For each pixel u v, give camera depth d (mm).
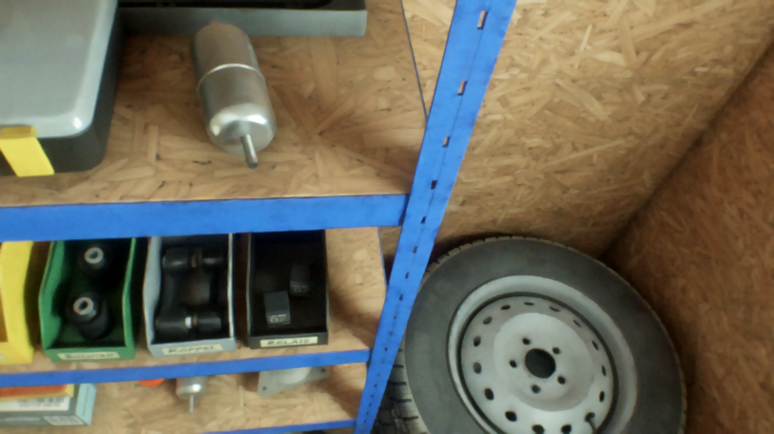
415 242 505
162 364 686
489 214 1315
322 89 505
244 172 441
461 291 1241
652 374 1171
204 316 681
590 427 1130
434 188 439
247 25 525
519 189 1244
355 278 782
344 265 792
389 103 505
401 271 548
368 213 462
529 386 1165
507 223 1360
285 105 489
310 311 742
